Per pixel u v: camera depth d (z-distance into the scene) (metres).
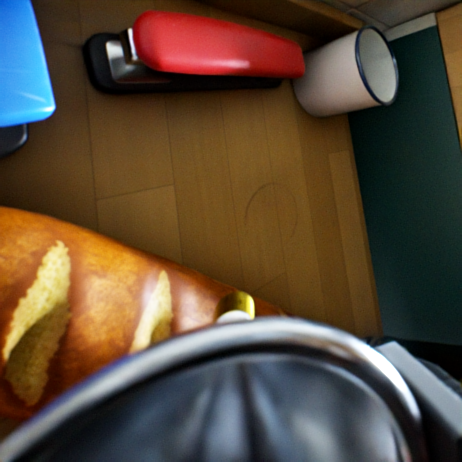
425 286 0.392
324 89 0.300
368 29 0.309
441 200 0.379
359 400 0.058
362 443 0.060
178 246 0.200
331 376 0.062
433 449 0.053
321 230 0.315
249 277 0.238
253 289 0.239
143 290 0.143
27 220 0.128
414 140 0.397
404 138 0.404
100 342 0.125
